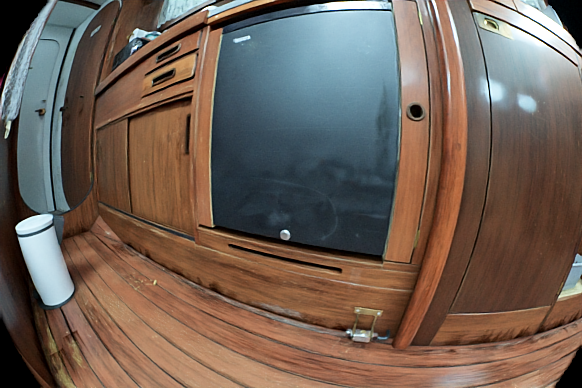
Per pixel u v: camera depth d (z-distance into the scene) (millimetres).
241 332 450
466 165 295
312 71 373
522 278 264
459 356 307
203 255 581
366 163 376
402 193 367
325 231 429
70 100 799
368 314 433
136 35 779
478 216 300
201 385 272
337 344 425
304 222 441
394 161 357
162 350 332
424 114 320
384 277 407
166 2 853
